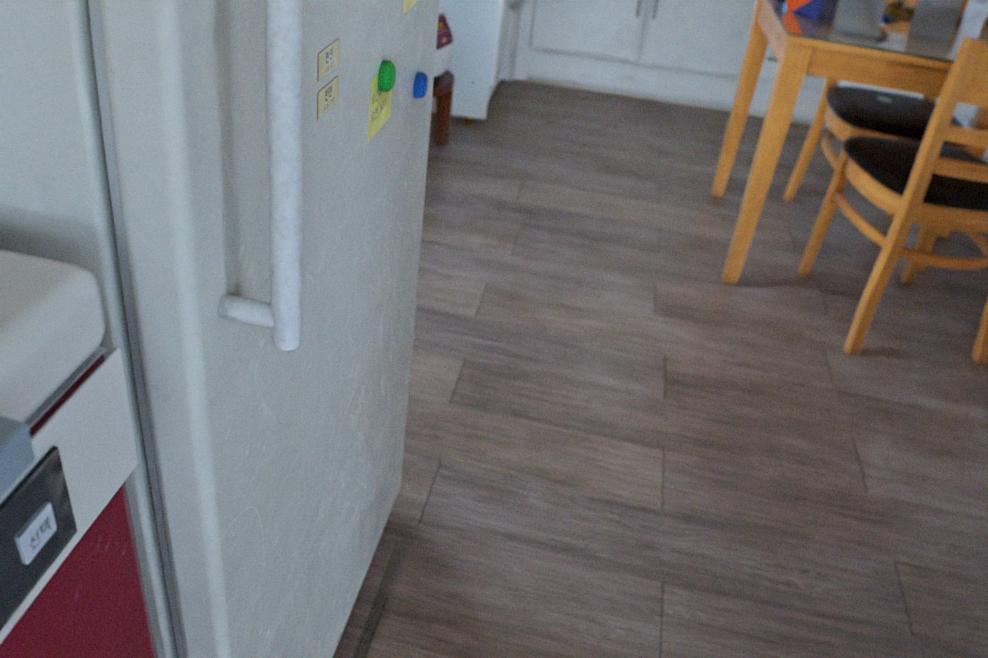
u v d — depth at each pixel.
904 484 1.680
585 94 3.813
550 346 2.090
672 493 1.660
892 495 1.653
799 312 2.258
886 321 2.231
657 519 1.599
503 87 3.850
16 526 0.443
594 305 2.259
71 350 0.473
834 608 1.412
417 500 1.634
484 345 2.087
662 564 1.503
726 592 1.447
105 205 0.548
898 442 1.796
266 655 0.901
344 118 0.805
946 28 2.058
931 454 1.761
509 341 2.104
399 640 1.361
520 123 3.446
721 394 1.938
